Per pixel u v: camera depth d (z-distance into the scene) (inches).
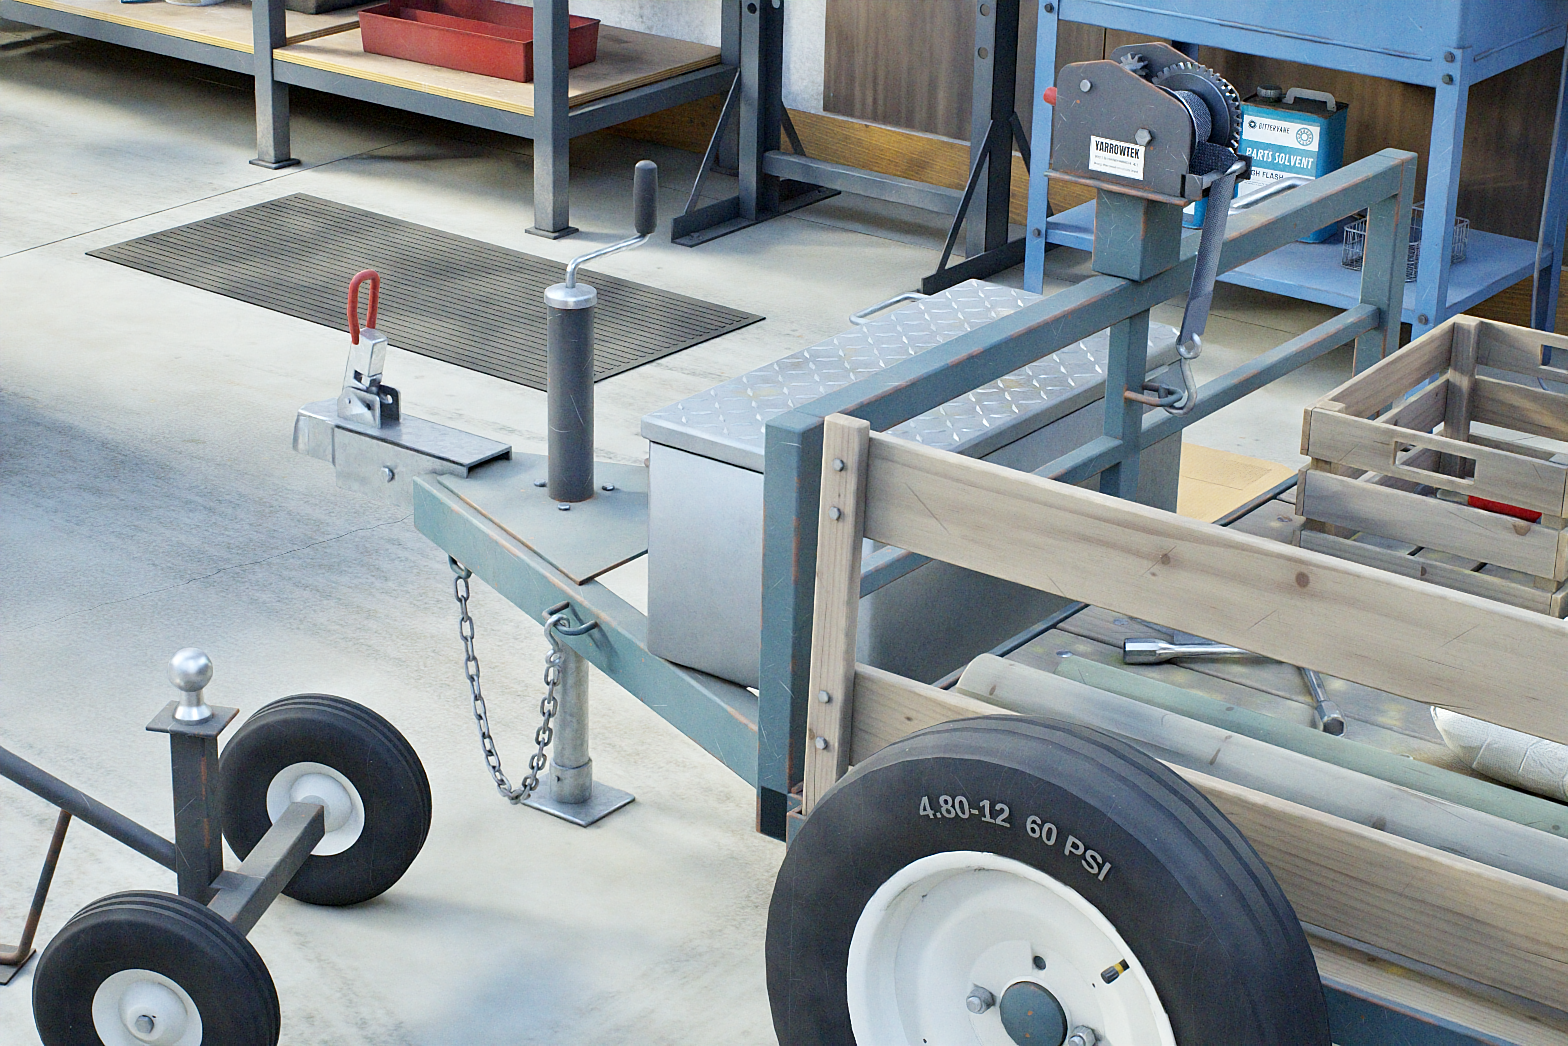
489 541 148.93
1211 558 103.82
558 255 242.67
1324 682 127.49
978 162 235.17
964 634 133.81
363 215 250.52
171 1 273.54
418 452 155.86
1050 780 101.61
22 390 212.11
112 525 190.67
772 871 152.44
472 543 150.60
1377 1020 104.40
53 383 213.52
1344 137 220.74
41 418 207.28
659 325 227.28
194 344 221.57
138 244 242.22
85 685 169.87
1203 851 100.53
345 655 174.20
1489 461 129.06
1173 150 125.24
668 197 257.87
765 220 252.34
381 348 157.93
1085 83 126.57
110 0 274.29
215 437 204.80
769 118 251.47
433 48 255.06
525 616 179.65
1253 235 136.36
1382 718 124.51
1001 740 103.35
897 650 129.71
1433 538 131.54
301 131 273.86
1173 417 135.30
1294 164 219.41
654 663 136.74
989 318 144.87
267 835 142.24
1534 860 107.84
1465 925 101.55
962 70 251.48
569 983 142.28
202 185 257.91
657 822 156.84
